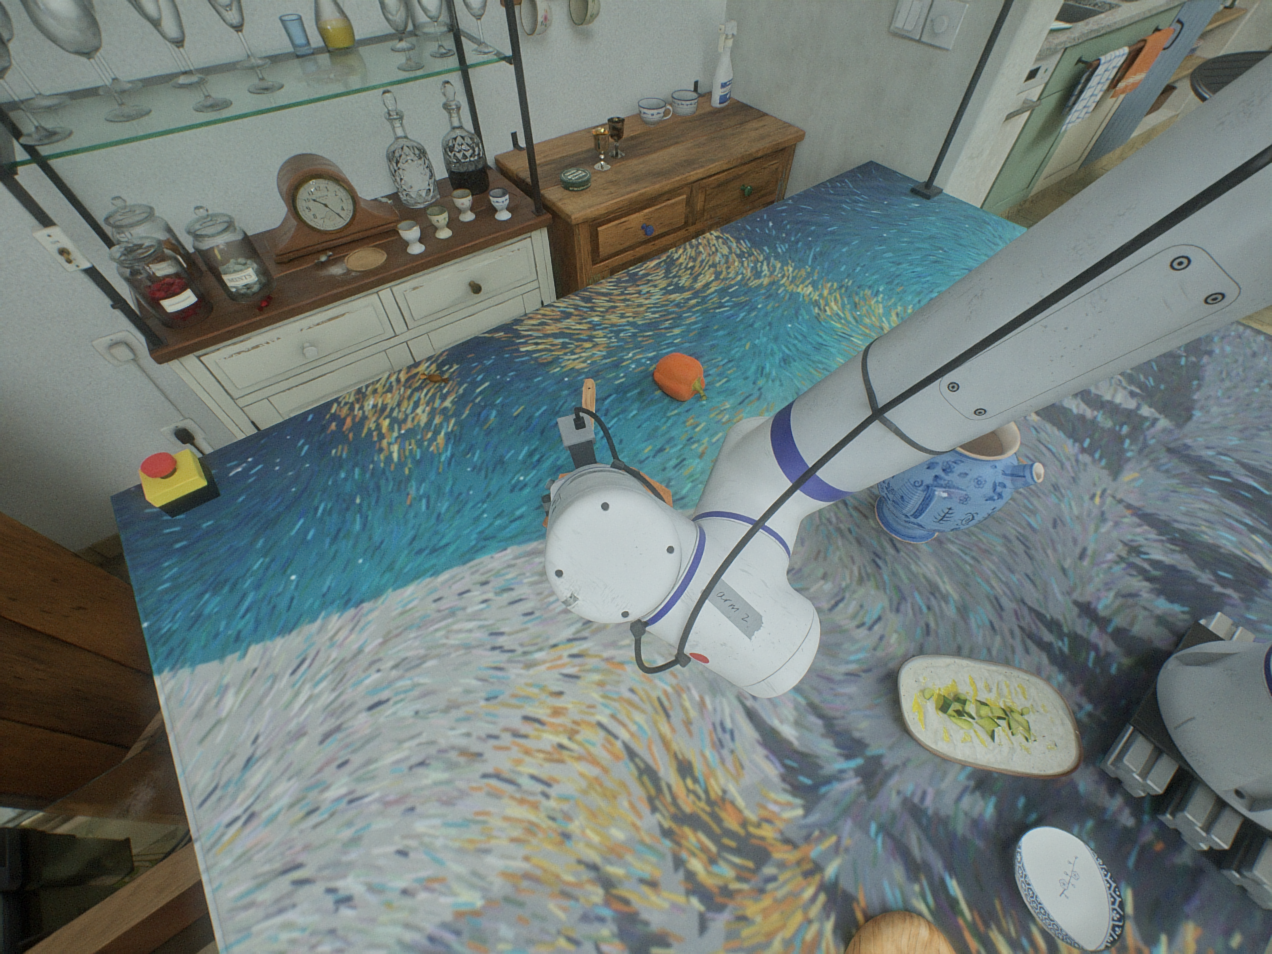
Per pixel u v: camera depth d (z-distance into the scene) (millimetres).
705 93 1902
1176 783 611
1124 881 561
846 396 398
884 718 653
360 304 1298
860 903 548
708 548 438
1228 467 889
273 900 546
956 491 653
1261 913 548
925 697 641
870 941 510
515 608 733
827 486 445
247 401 1287
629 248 1609
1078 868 562
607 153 1613
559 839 578
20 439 1370
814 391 438
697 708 658
